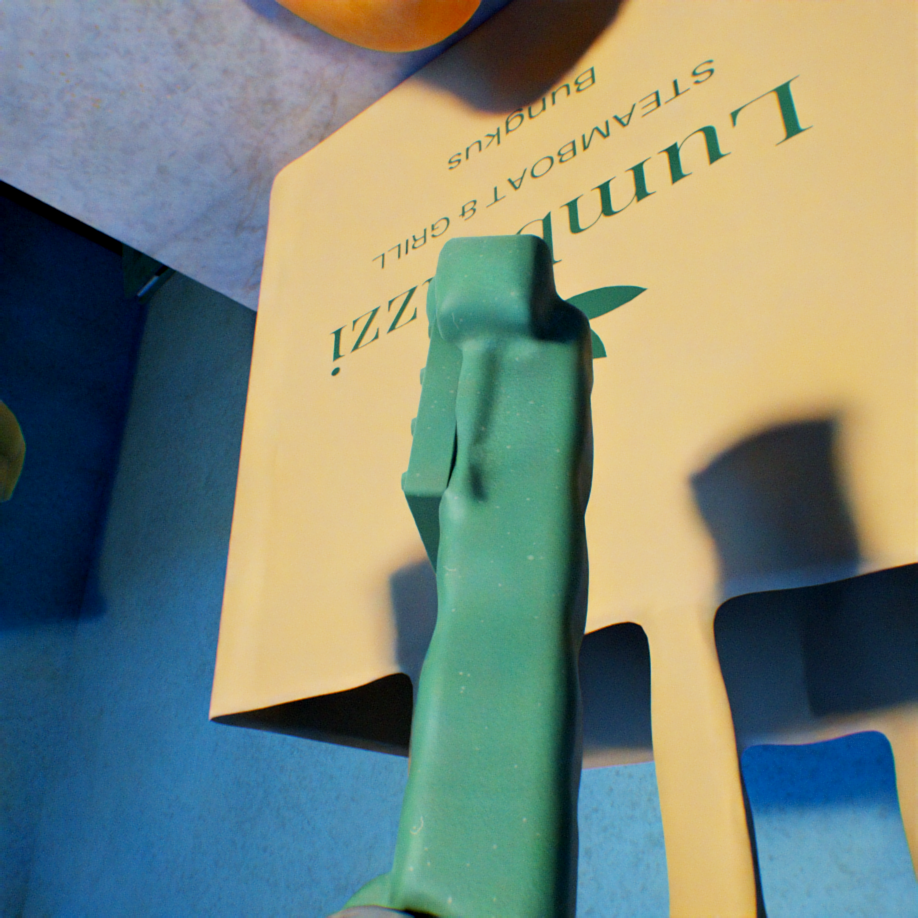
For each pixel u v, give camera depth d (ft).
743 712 1.033
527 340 0.391
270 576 0.877
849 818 1.619
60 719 4.071
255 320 4.027
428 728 0.306
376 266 0.949
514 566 0.335
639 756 1.097
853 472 0.536
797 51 0.679
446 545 0.348
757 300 0.624
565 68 0.858
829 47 0.661
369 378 0.886
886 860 1.554
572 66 0.852
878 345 0.554
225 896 2.807
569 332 0.400
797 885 1.642
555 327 0.400
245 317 4.111
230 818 2.924
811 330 0.588
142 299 2.867
